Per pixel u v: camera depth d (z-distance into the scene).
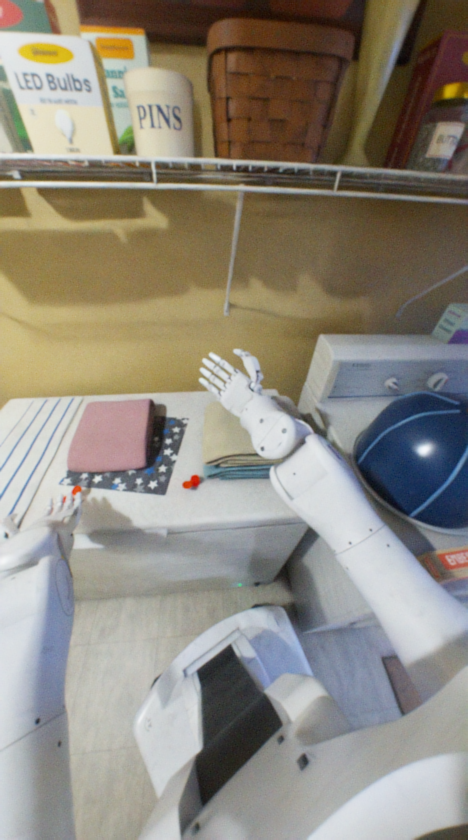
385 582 0.253
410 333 0.927
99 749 0.812
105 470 0.646
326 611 0.787
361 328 0.897
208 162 0.357
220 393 0.515
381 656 1.006
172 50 0.443
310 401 0.855
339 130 0.535
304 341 0.917
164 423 0.807
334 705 0.206
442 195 0.633
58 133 0.361
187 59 0.451
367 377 0.742
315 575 0.866
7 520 0.421
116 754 0.806
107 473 0.659
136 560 0.742
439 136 0.385
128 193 0.582
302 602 1.014
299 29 0.297
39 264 0.668
